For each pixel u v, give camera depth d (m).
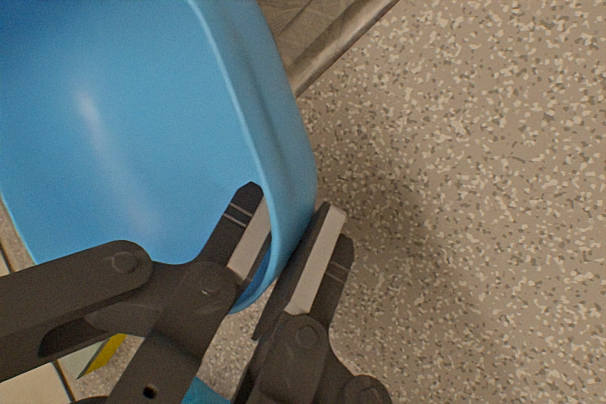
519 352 0.344
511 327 0.345
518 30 0.317
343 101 0.384
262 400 0.128
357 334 0.406
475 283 0.353
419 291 0.374
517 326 0.343
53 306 0.126
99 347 0.521
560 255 0.323
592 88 0.302
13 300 0.124
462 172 0.347
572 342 0.327
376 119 0.372
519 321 0.342
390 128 0.368
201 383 0.493
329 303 0.161
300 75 0.394
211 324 0.138
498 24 0.323
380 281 0.389
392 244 0.380
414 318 0.379
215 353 0.487
